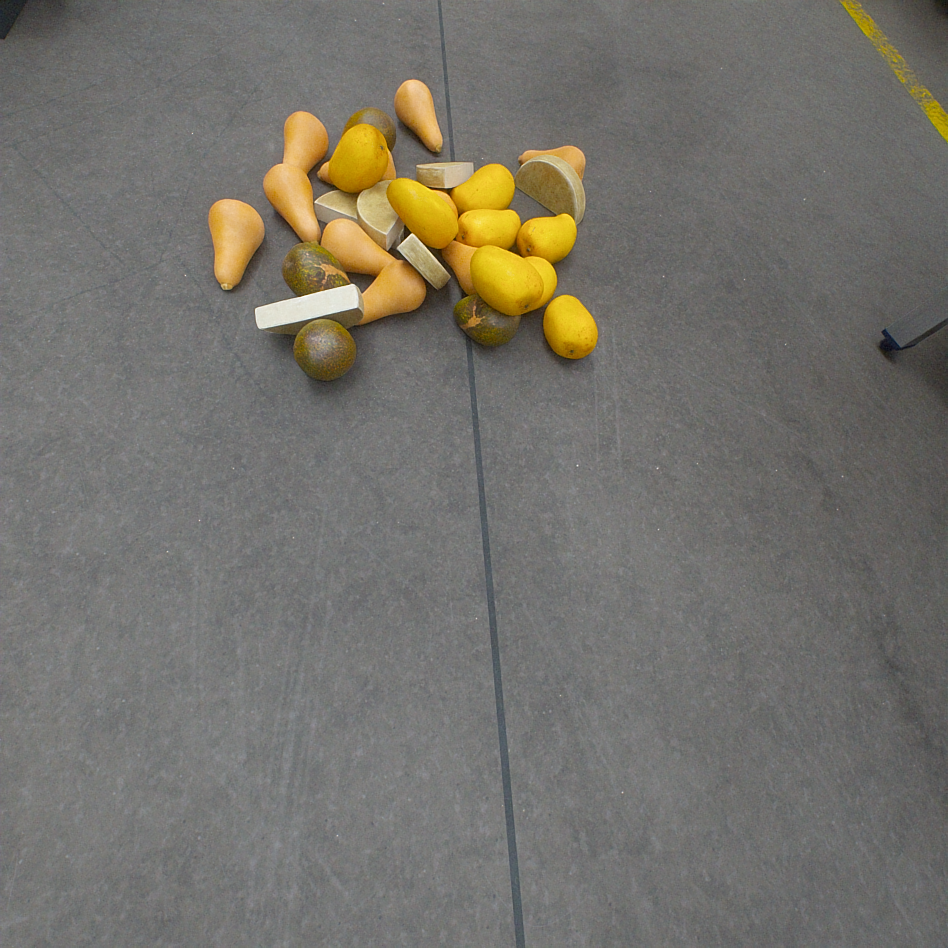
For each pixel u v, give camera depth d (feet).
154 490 1.665
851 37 4.221
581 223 2.610
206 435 1.778
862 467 2.196
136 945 1.194
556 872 1.387
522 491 1.880
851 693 1.744
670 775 1.539
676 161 2.999
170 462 1.715
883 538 2.050
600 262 2.502
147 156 2.323
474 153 2.722
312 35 2.964
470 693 1.550
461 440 1.934
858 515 2.080
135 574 1.545
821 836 1.533
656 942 1.355
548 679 1.604
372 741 1.453
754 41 3.888
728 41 3.815
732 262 2.668
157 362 1.871
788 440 2.195
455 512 1.801
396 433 1.902
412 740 1.470
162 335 1.925
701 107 3.321
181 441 1.753
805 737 1.654
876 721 1.715
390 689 1.519
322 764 1.409
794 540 1.977
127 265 2.040
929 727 1.735
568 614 1.706
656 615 1.754
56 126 2.313
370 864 1.330
